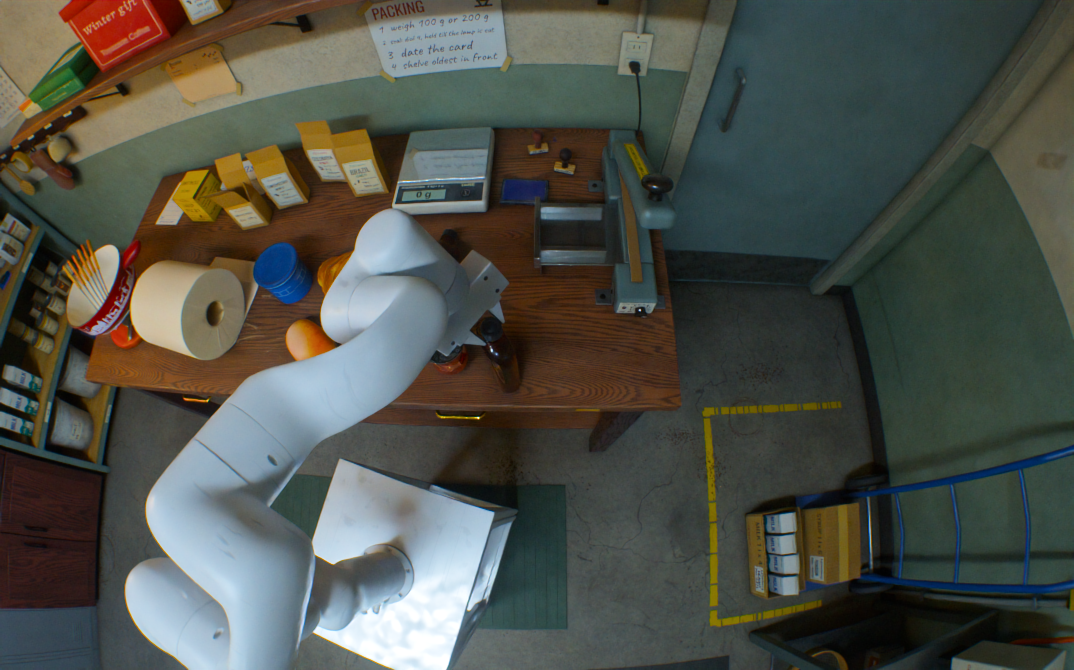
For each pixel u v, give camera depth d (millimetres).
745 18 750
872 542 1426
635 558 1485
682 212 1454
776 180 1251
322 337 817
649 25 783
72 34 530
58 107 481
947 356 1164
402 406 828
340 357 325
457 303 521
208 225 1011
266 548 229
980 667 511
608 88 959
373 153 910
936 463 1175
